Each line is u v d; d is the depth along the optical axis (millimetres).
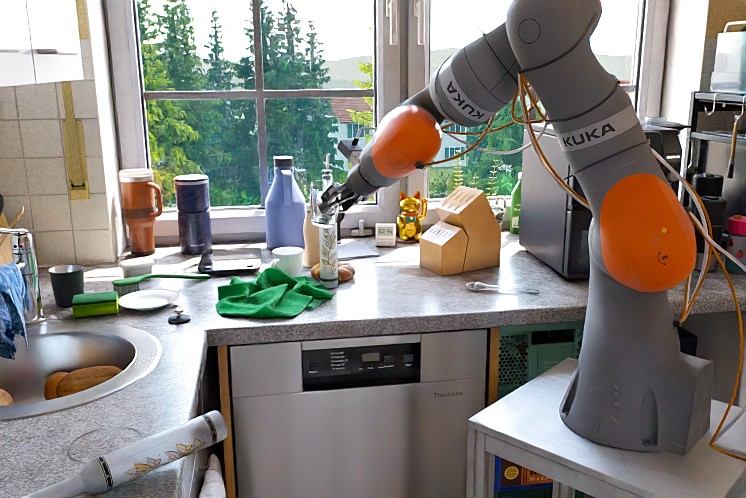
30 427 1133
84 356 1543
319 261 1989
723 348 1869
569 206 1806
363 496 1720
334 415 1656
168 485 973
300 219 2157
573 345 1824
